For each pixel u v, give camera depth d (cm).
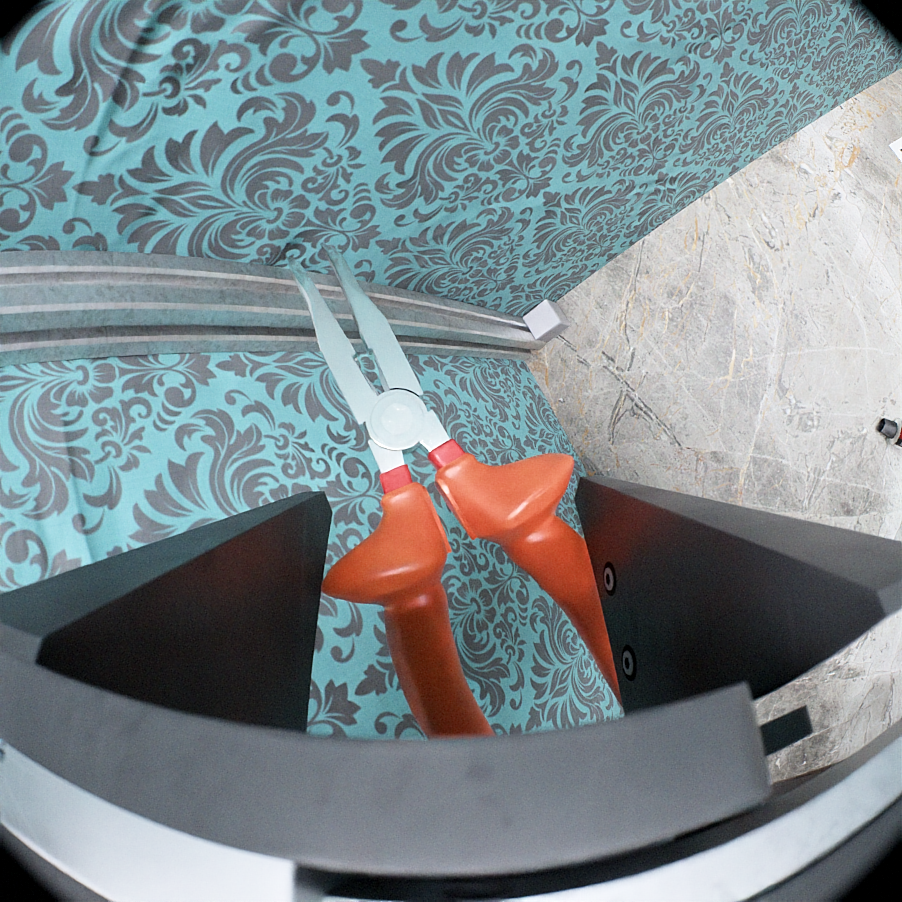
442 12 9.1
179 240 13.4
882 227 19.5
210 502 13.9
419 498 11.1
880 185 18.4
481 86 13.0
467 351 32.1
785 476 28.8
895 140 15.6
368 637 15.8
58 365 11.1
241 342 17.3
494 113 14.7
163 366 14.7
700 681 5.1
